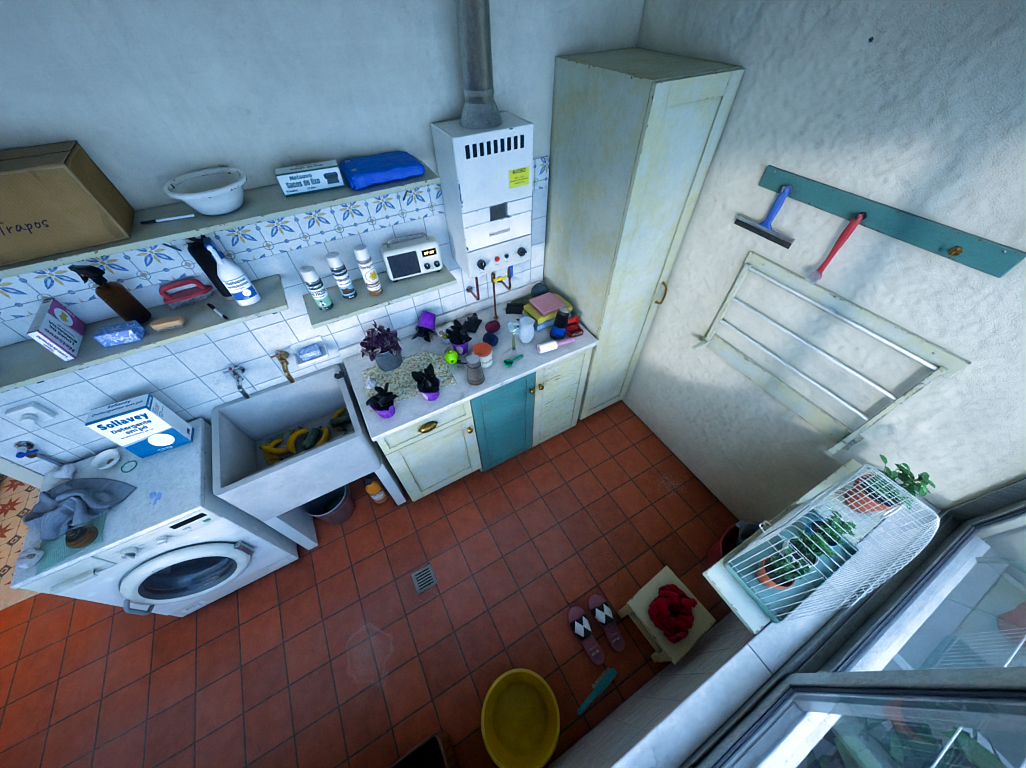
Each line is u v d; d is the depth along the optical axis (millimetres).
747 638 1309
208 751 1596
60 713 1685
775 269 1455
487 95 1301
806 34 1127
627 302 1931
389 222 1589
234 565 1782
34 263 971
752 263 1526
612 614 1862
